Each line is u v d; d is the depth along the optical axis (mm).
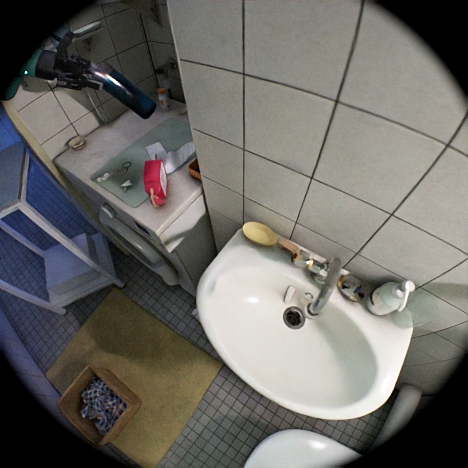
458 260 348
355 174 364
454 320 450
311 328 603
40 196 1871
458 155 247
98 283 1275
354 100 283
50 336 1245
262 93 356
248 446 958
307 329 603
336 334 563
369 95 268
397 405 867
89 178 753
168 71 987
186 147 797
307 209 495
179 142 828
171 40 849
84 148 846
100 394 1028
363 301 525
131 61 913
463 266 348
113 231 1107
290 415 1027
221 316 562
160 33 849
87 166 787
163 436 976
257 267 582
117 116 953
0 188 699
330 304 541
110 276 1247
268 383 463
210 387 1110
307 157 397
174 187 714
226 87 386
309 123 348
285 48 284
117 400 986
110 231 1099
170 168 736
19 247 1592
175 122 900
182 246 792
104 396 999
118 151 823
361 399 418
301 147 389
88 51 745
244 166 515
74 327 1279
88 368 1001
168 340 1229
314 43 259
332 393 462
